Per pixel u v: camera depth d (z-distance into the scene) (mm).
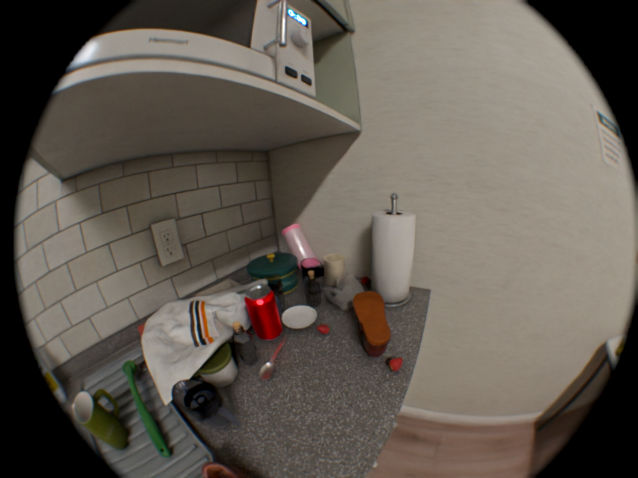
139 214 336
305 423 208
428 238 505
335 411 229
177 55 92
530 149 264
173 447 102
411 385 693
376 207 560
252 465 124
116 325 265
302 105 285
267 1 134
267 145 587
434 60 311
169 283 428
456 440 487
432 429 621
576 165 166
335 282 615
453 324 525
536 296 340
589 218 168
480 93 289
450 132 381
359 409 229
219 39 122
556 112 153
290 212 739
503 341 427
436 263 511
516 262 371
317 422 210
